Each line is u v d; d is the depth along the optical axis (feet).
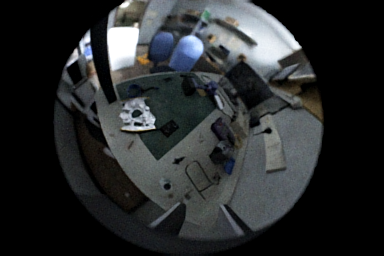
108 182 1.307
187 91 1.143
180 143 0.845
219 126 1.118
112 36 1.171
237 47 3.590
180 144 0.839
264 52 2.466
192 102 1.241
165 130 0.791
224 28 3.010
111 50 1.827
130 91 0.781
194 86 1.091
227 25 2.547
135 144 0.608
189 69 4.025
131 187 1.710
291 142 0.475
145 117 0.711
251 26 1.664
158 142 0.724
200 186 0.664
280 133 0.778
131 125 0.614
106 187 1.154
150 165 0.594
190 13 2.476
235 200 0.577
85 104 0.674
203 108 1.313
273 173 0.474
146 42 6.469
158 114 0.857
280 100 1.243
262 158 0.817
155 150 0.675
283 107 0.984
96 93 0.509
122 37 1.646
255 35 2.032
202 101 1.396
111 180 1.418
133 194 1.600
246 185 0.672
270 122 1.104
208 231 0.279
